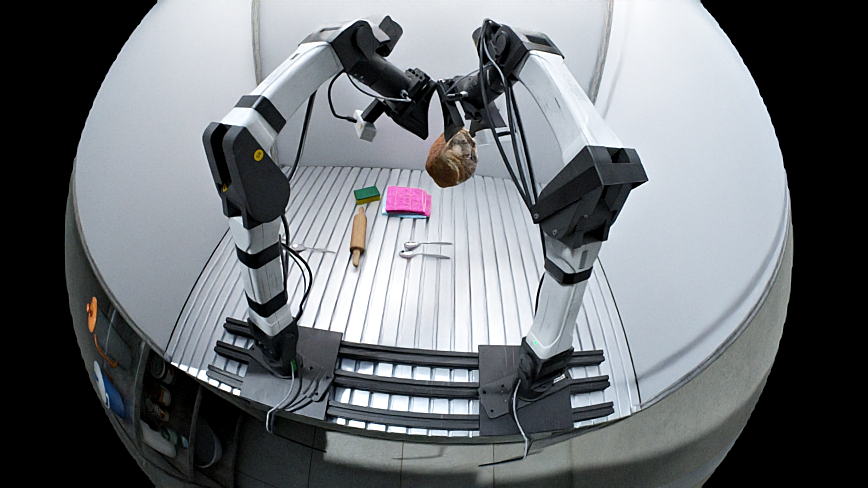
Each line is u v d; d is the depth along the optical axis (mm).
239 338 573
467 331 643
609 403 476
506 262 799
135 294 399
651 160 561
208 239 726
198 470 617
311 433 1039
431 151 607
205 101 586
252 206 280
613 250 748
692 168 407
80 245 267
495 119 463
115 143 260
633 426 656
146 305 440
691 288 409
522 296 718
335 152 1072
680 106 406
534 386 437
